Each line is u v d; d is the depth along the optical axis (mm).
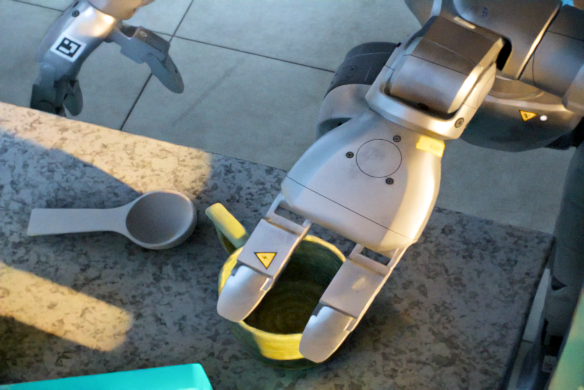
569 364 833
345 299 787
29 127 1044
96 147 1031
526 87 1101
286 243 791
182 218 984
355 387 919
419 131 758
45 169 1024
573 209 1217
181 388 847
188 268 973
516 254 962
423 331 936
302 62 2053
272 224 793
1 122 1048
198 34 2093
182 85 1233
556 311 1552
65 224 982
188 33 2095
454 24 751
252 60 2062
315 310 799
